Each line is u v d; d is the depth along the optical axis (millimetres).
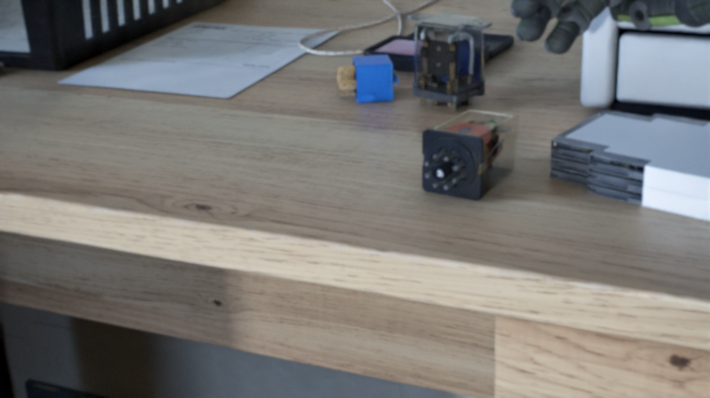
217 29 982
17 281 1368
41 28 854
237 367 1512
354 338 1185
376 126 712
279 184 621
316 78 824
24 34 970
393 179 622
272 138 697
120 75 845
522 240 538
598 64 695
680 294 479
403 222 564
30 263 1348
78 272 1320
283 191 610
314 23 996
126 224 592
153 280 1275
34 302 1369
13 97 805
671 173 556
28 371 1691
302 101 770
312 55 889
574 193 593
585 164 599
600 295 492
